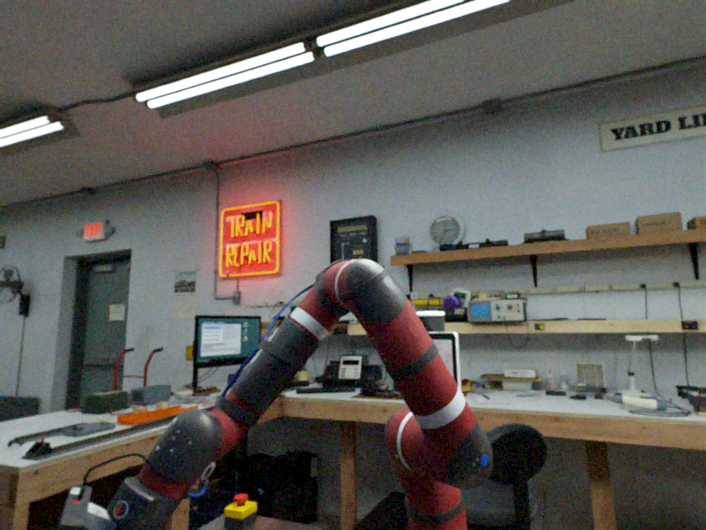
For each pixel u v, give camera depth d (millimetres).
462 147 3053
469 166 3015
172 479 690
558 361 2637
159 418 1941
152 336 4006
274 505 2772
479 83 2668
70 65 2432
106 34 2184
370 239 3174
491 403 2118
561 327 2380
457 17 2007
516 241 2824
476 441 835
